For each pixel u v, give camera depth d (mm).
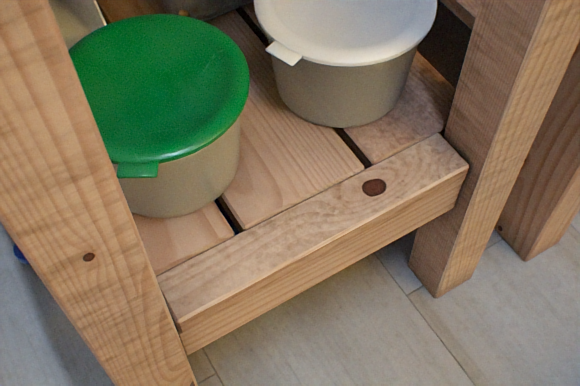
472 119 439
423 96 496
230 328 449
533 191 581
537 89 404
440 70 786
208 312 409
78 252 279
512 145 448
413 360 590
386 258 647
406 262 644
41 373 585
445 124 481
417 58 518
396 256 648
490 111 418
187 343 430
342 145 471
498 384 578
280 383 579
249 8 550
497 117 415
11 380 582
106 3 555
